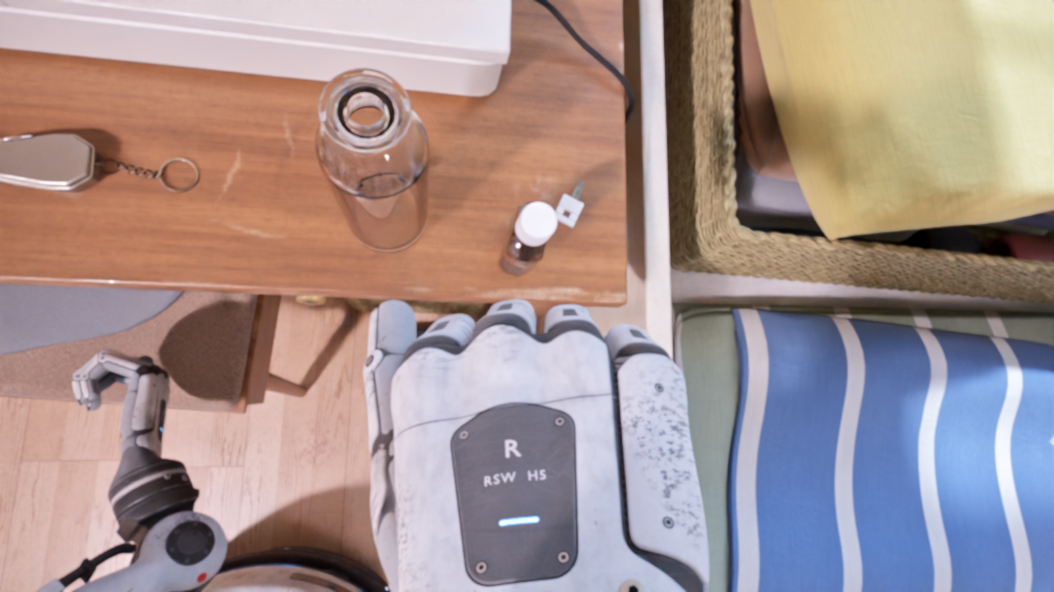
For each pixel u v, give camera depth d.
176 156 0.413
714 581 0.608
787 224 0.646
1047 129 0.524
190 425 1.047
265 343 0.772
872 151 0.490
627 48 0.597
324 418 1.091
